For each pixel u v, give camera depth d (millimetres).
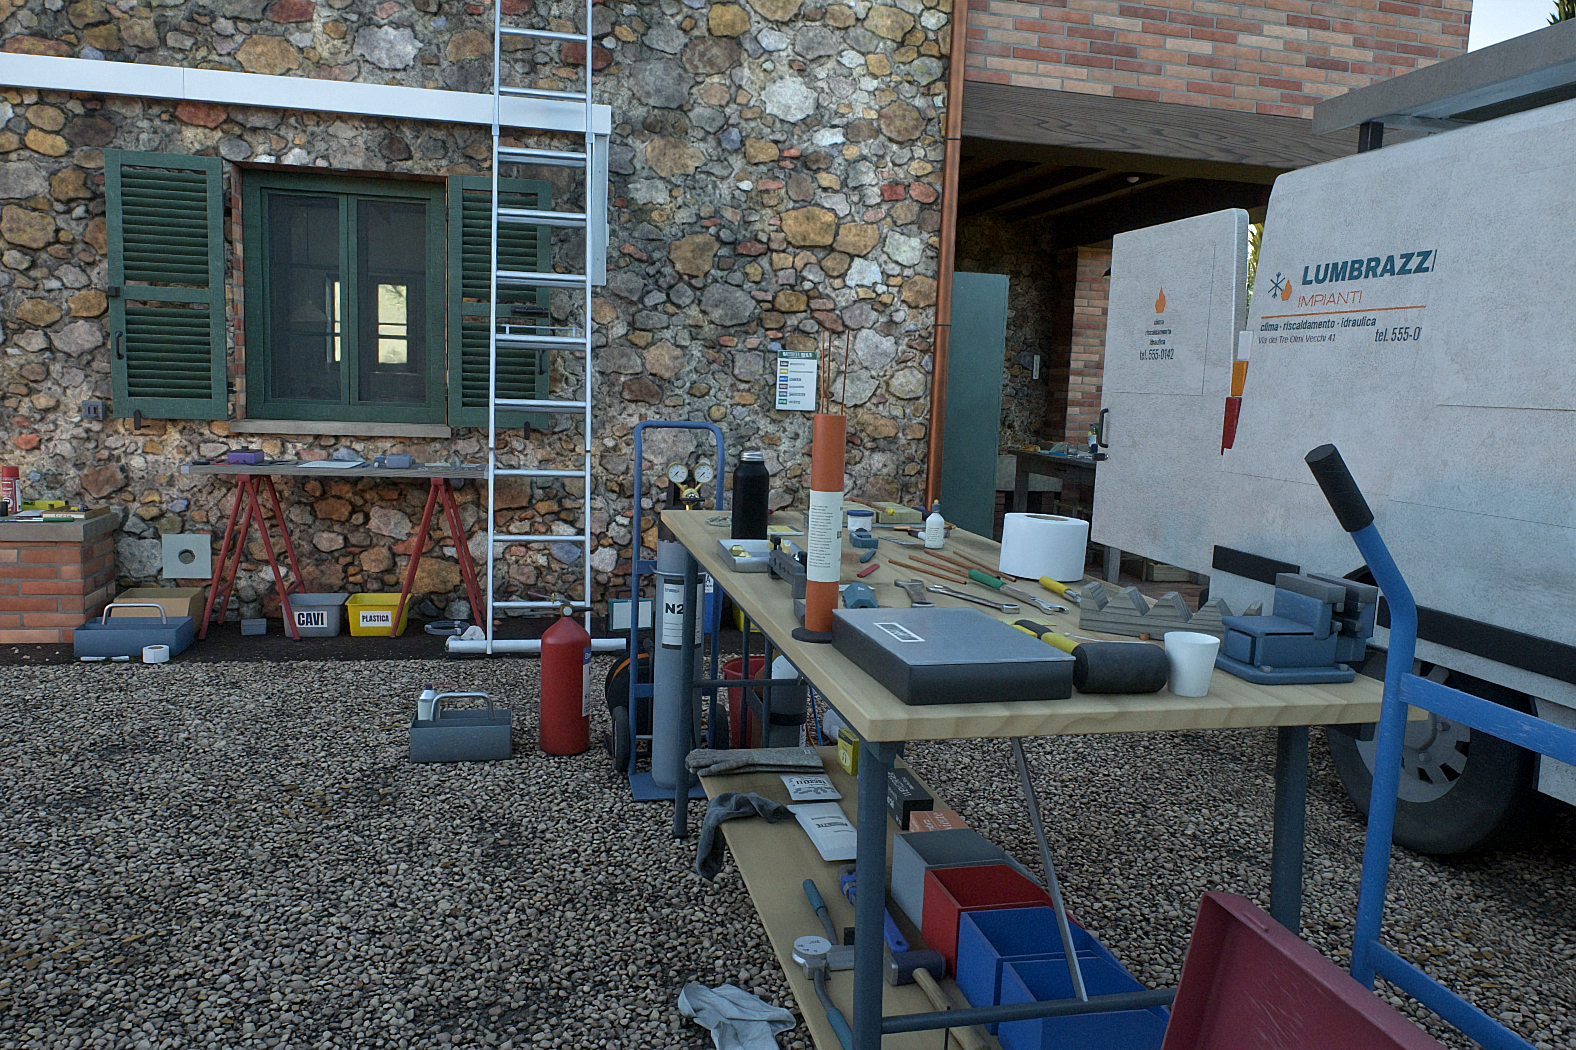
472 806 3083
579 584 5497
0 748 3394
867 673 1339
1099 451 4752
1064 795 3353
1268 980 1151
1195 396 4074
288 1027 2021
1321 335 3380
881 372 5696
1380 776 1196
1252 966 1178
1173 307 4209
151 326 4785
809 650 1446
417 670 4446
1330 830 3151
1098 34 5689
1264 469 3571
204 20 4783
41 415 4863
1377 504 3090
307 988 2152
